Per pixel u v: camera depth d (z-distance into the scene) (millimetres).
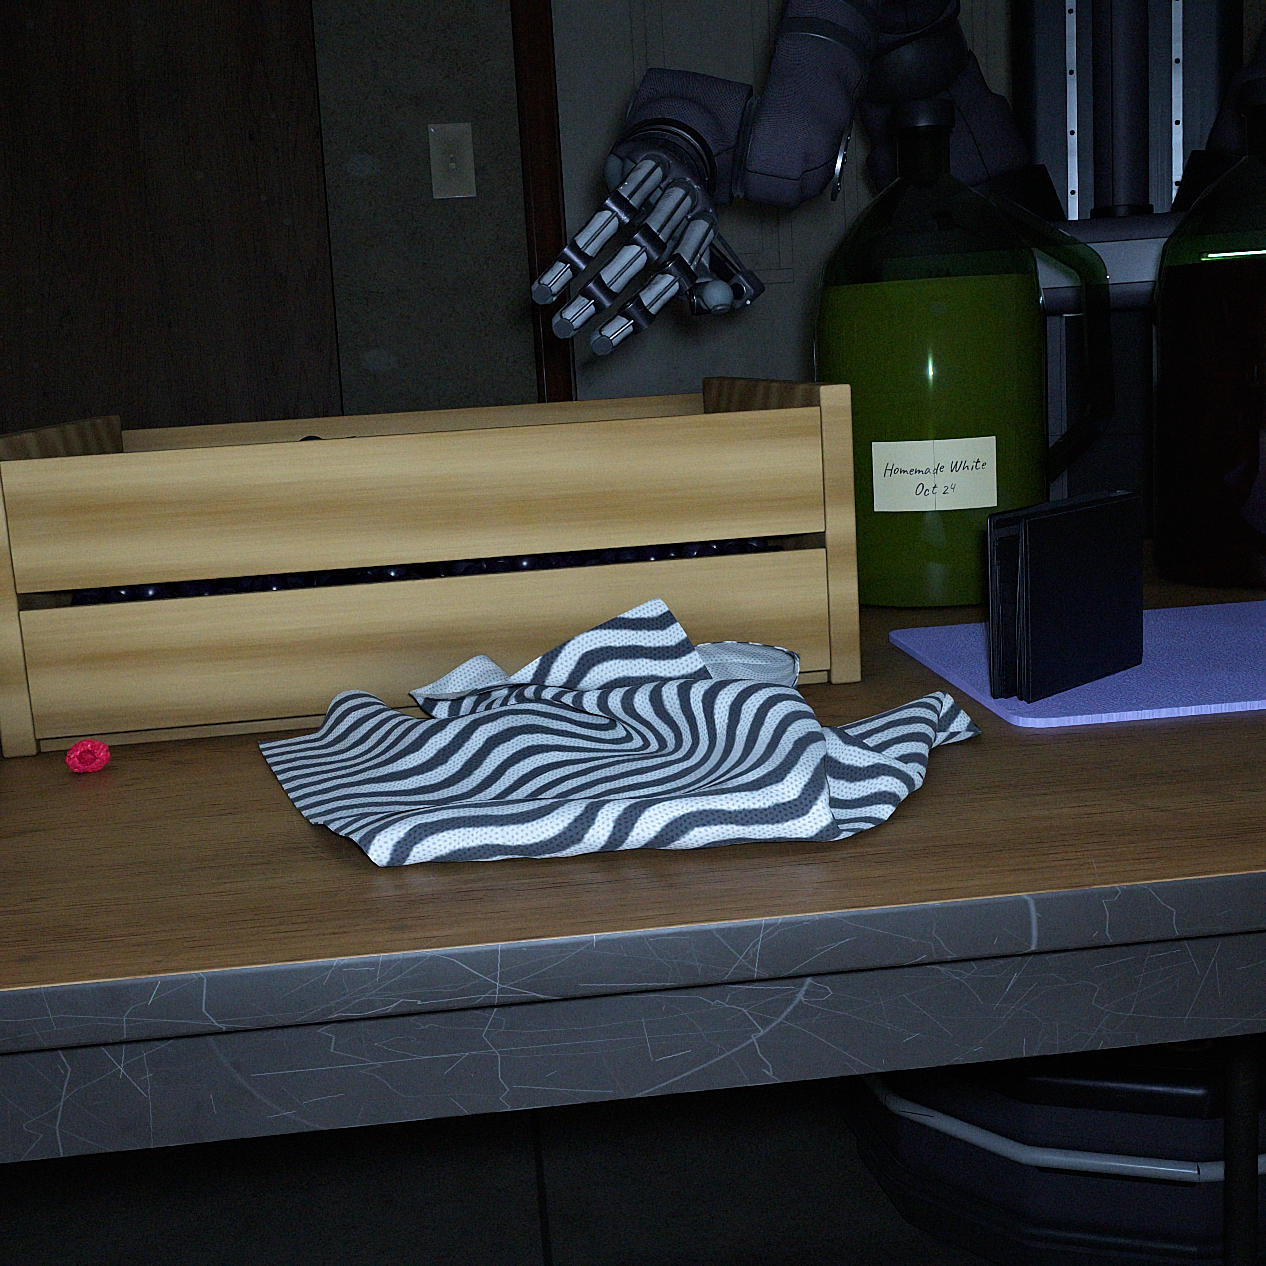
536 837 561
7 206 2377
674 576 802
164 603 770
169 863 592
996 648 746
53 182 2383
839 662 821
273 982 486
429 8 2559
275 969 486
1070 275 1437
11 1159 516
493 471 781
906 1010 539
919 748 639
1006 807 598
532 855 564
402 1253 1695
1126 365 1714
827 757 619
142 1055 515
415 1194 1813
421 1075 525
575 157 2621
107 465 756
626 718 682
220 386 2403
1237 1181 1295
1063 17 1675
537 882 546
